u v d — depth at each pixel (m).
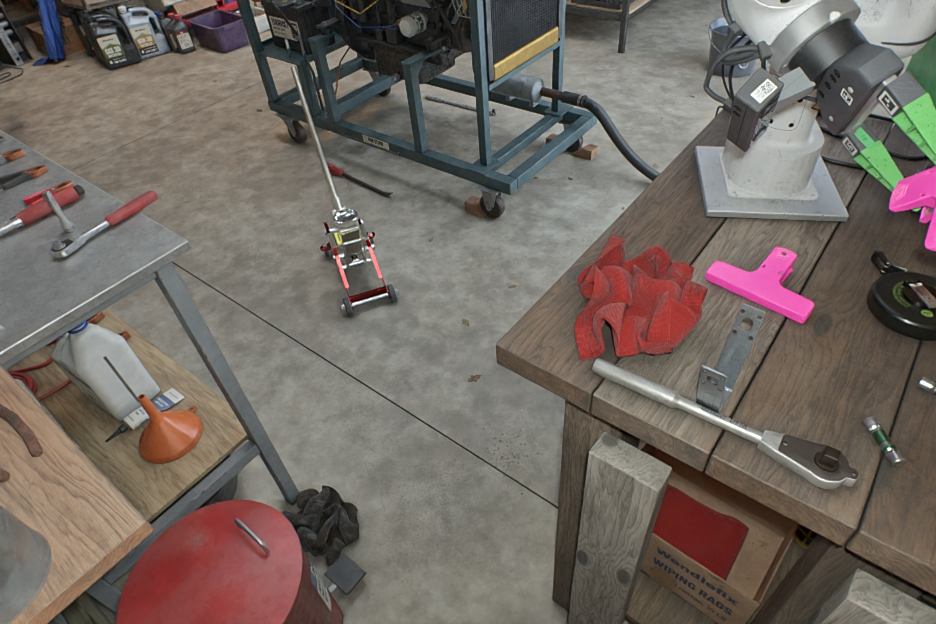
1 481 0.572
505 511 1.497
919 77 2.853
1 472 0.576
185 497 1.269
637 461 0.680
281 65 3.784
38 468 0.585
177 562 1.034
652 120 2.902
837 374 0.673
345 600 1.370
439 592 1.367
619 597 0.887
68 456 0.592
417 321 2.014
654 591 1.144
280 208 2.583
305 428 1.728
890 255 0.810
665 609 1.120
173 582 1.008
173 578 1.013
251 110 3.330
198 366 1.939
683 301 0.710
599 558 0.849
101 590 1.158
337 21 2.481
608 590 0.897
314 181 2.725
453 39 2.306
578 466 0.900
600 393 0.679
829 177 0.933
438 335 1.959
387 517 1.509
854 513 0.557
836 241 0.839
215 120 3.271
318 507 1.486
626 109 3.005
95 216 1.052
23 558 0.483
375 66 3.204
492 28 2.010
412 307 2.066
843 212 0.867
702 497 1.270
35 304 0.887
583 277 0.793
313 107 2.729
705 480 1.260
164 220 2.583
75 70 3.996
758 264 0.817
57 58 4.077
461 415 1.720
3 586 0.465
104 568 0.518
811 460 0.581
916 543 0.533
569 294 0.802
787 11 0.515
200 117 3.313
